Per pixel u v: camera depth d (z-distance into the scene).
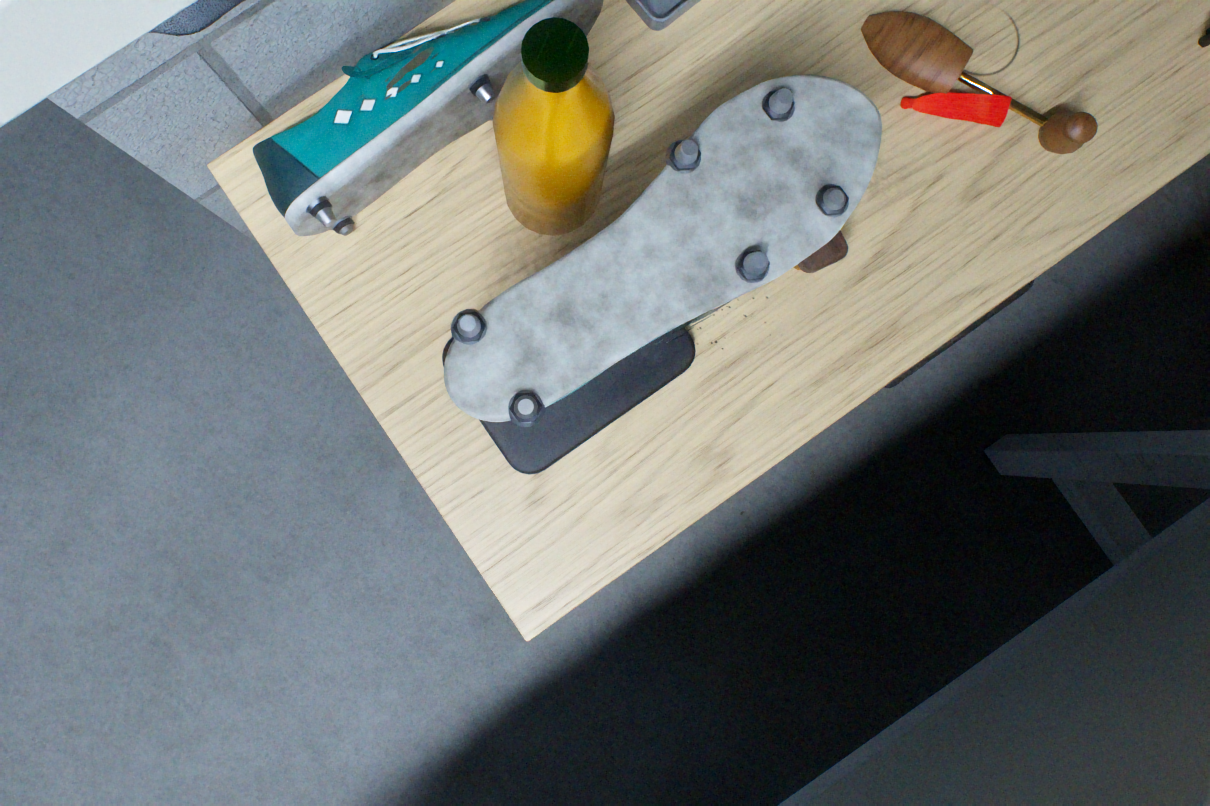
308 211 0.688
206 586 1.550
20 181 1.632
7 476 1.573
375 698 1.528
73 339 1.599
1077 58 0.764
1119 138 0.756
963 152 0.756
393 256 0.749
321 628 1.541
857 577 1.546
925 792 0.737
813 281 0.744
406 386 0.736
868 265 0.746
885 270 0.745
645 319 0.515
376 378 0.737
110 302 1.606
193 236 1.619
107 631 1.543
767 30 0.769
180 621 1.544
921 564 1.548
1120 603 0.816
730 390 0.735
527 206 0.672
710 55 0.767
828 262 0.704
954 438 1.571
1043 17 0.769
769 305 0.742
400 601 1.546
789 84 0.538
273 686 1.531
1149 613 0.774
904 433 1.573
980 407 1.577
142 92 0.620
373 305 0.744
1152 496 1.558
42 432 1.581
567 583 0.718
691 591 1.545
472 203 0.753
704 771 1.512
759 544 1.553
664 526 0.723
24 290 1.610
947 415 1.576
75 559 1.556
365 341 0.741
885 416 1.576
